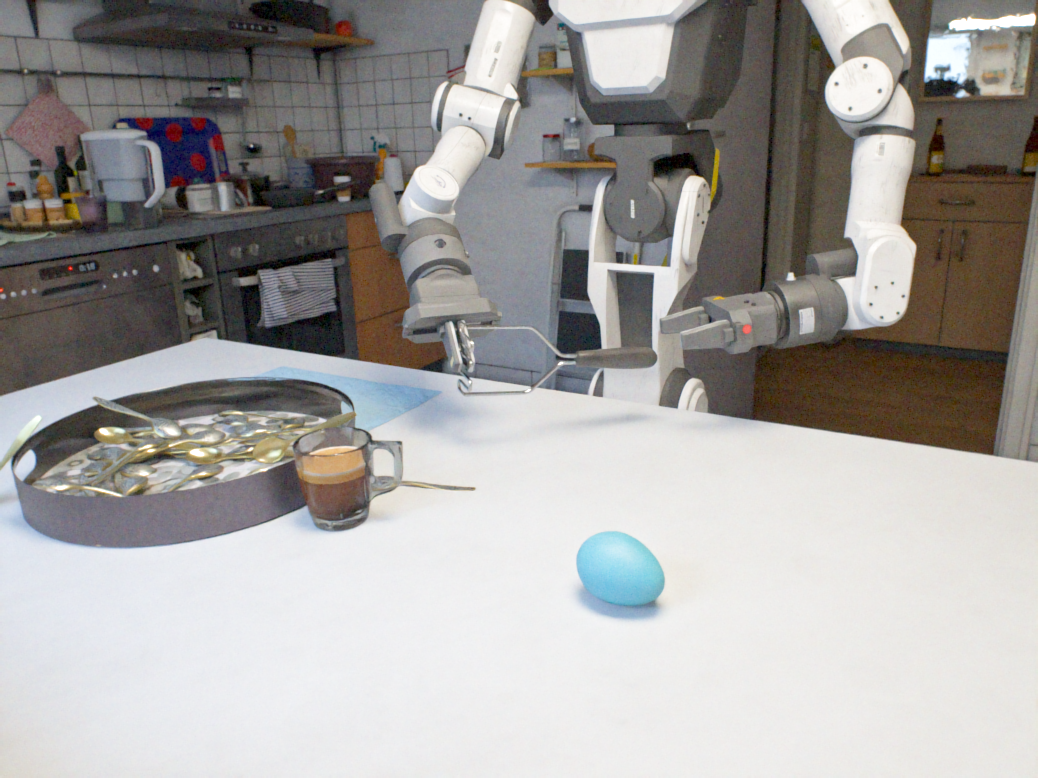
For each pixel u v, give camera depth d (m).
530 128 3.152
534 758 0.499
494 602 0.667
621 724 0.526
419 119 3.407
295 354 1.445
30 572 0.733
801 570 0.700
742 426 1.038
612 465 0.931
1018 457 2.546
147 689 0.572
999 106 3.584
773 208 3.798
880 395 3.246
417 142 3.445
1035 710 0.525
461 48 3.215
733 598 0.662
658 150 1.180
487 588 0.688
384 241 1.020
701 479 0.887
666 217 1.227
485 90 1.246
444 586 0.693
